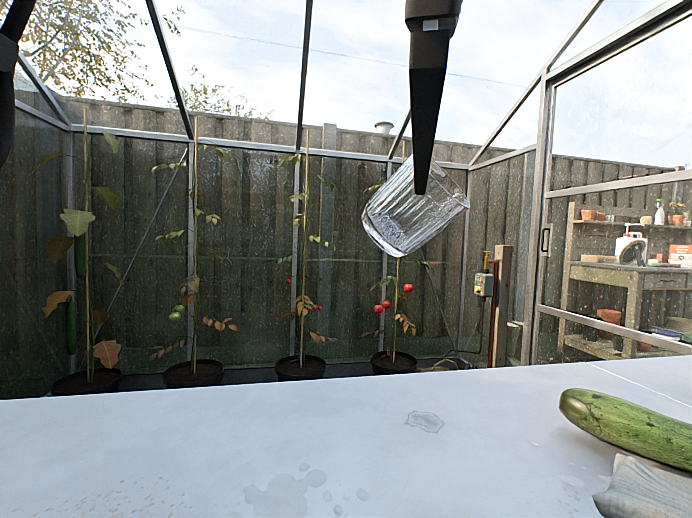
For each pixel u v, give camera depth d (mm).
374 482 249
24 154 1704
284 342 2303
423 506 229
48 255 1547
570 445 305
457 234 2561
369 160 2204
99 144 1986
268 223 2222
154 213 2054
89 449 273
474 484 251
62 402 344
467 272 2606
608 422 293
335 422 327
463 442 303
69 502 220
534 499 239
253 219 2196
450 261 2563
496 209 2627
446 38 211
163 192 2086
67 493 228
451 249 2558
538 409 369
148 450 275
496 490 246
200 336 2169
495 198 2618
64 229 1962
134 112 1990
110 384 1568
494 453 289
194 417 326
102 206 1985
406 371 1834
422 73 225
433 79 226
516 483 254
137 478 244
